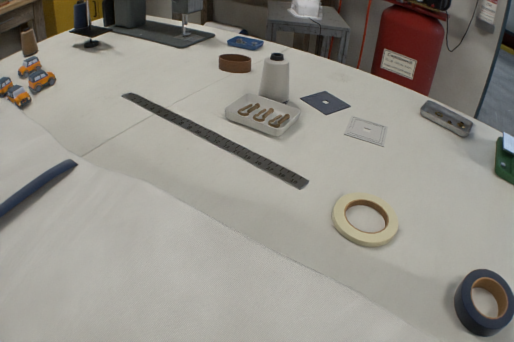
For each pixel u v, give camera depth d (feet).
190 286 1.021
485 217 1.835
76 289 0.973
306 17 5.119
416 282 1.490
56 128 2.312
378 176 2.076
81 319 0.889
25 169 1.443
